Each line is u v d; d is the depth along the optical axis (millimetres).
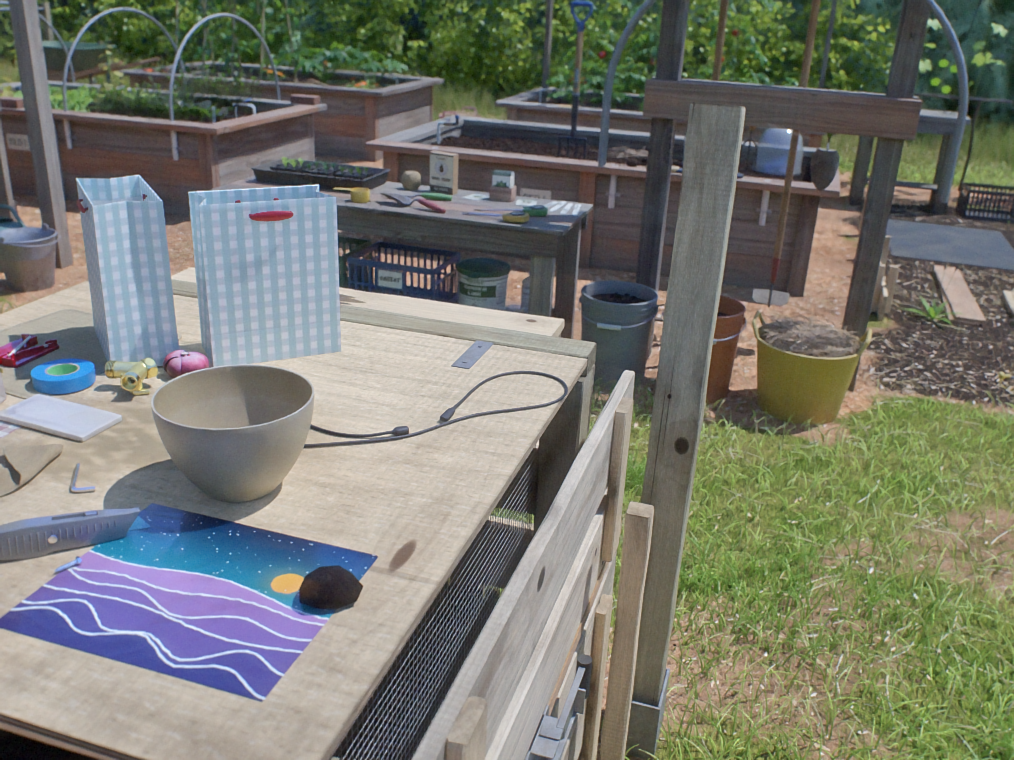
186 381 1112
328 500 1090
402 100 8284
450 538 1028
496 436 1262
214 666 820
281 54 8658
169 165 5879
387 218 3716
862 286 3628
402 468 1169
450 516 1070
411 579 955
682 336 1693
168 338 1416
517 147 6092
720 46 3647
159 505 1061
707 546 2657
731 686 2117
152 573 942
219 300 1397
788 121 3455
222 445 991
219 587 926
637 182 5032
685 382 1713
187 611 889
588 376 1568
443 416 1290
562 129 6225
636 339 3628
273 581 939
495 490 1129
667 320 1694
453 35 11524
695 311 1675
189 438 990
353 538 1019
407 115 8438
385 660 840
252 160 6165
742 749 1946
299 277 1441
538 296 3664
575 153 5882
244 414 1156
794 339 3421
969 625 2269
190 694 789
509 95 11845
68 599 897
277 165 4158
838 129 3413
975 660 2183
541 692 1211
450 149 5247
